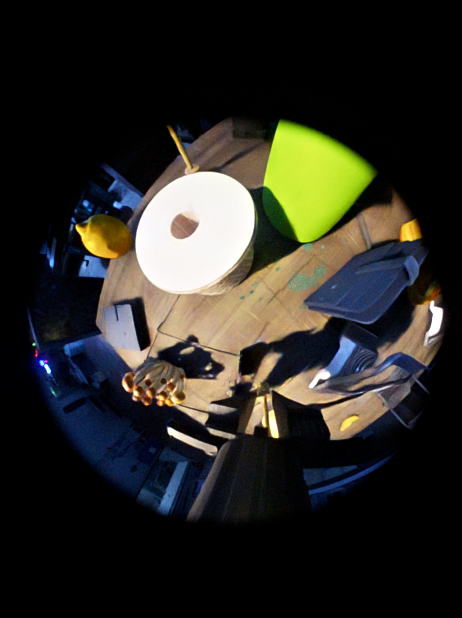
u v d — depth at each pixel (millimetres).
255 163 89
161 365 161
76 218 754
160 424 1564
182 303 147
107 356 1327
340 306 66
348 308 58
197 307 145
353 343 108
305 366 146
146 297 152
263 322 140
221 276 69
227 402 84
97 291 620
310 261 116
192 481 1527
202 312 146
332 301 75
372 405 150
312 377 149
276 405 101
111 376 1452
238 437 61
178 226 70
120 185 689
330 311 83
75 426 912
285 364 149
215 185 52
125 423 1710
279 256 120
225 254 64
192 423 82
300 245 113
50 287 289
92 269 1007
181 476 1614
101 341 1273
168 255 67
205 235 62
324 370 134
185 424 78
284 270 123
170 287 72
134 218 124
